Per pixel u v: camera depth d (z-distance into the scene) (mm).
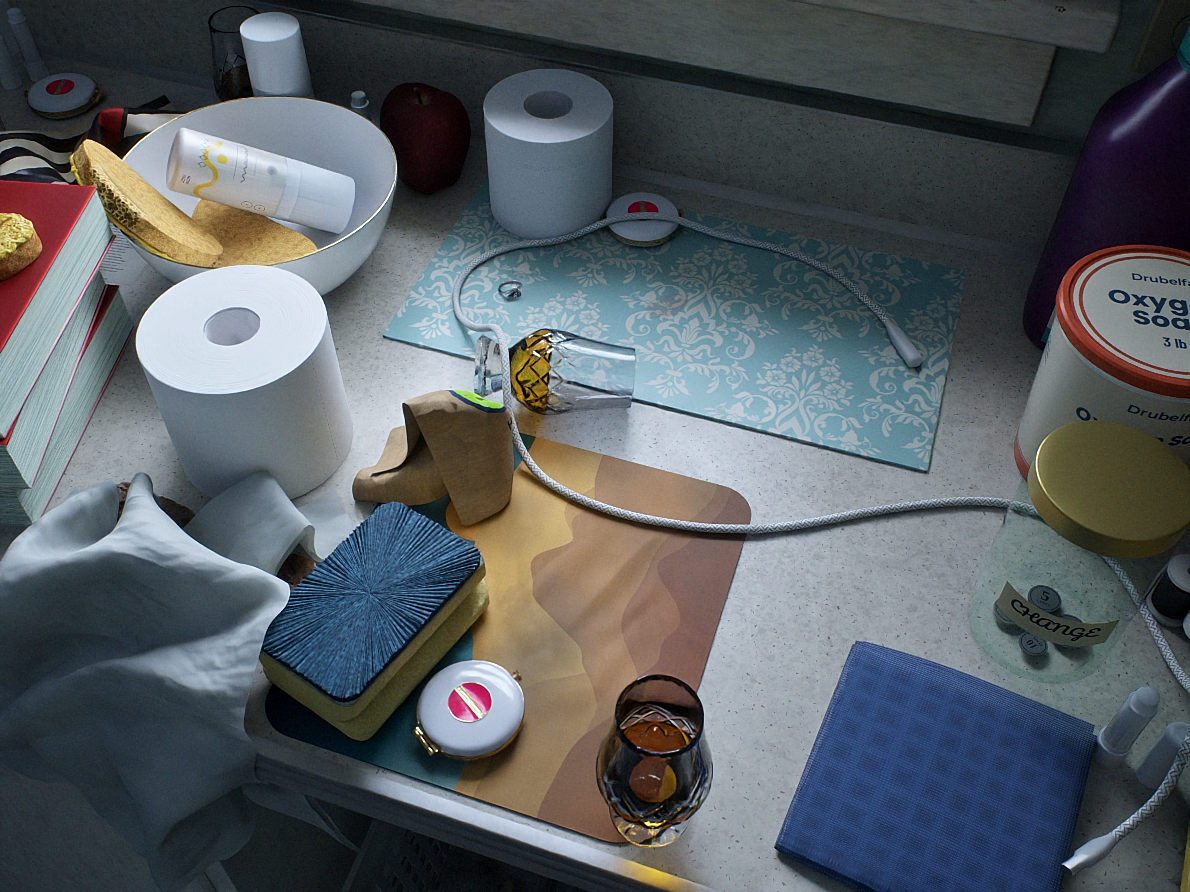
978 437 871
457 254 999
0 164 988
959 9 832
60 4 1156
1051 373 772
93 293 883
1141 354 716
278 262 937
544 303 960
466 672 721
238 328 806
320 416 802
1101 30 812
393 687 712
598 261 994
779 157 1014
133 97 1152
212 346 768
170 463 852
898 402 890
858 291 962
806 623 766
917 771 682
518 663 744
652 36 973
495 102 970
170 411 771
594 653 749
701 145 1031
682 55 977
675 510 824
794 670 744
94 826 1039
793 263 993
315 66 1108
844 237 1020
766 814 682
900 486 841
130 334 934
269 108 999
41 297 781
